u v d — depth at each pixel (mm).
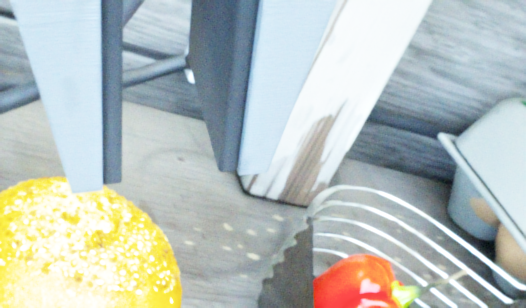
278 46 92
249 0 88
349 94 439
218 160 104
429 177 608
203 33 105
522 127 489
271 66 94
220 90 99
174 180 442
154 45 509
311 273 353
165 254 337
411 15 425
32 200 325
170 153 460
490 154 498
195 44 110
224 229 426
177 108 534
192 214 425
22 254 308
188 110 537
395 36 429
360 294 351
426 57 557
